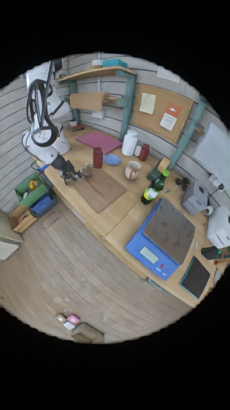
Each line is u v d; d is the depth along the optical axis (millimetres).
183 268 302
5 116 462
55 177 581
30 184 1120
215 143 213
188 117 312
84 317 652
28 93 155
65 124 1052
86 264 1060
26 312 543
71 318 595
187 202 433
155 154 692
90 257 1108
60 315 603
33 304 661
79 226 1315
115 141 783
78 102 624
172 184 566
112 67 227
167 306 633
